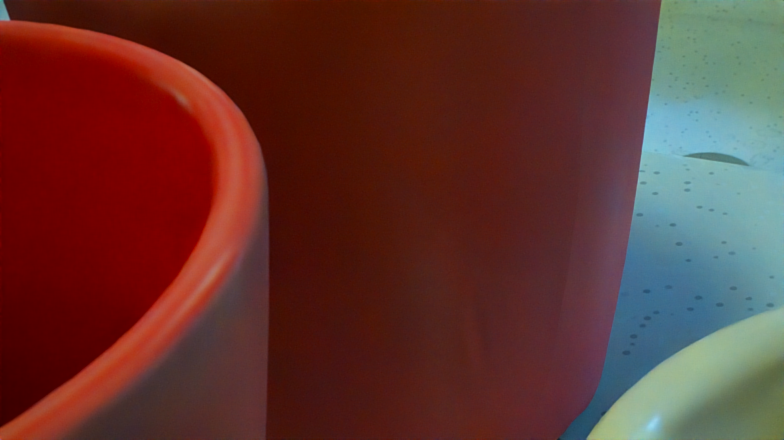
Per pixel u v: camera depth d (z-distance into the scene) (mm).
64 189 173
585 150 209
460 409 225
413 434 226
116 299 173
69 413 103
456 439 229
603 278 232
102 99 164
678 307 280
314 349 214
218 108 144
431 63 185
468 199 200
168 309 113
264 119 188
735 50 698
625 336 273
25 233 179
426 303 209
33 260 180
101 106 164
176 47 183
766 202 310
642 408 179
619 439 175
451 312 212
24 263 180
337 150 191
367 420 223
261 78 184
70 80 166
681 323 275
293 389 220
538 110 198
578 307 228
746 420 191
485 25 185
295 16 178
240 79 184
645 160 331
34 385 188
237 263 121
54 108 169
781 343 190
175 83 152
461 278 208
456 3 181
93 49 163
